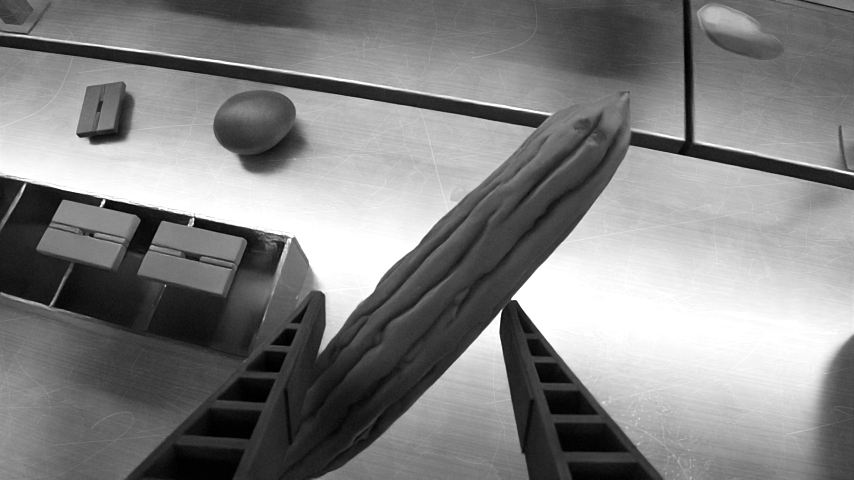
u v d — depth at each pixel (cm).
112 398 42.2
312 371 16.9
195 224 42.7
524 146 17.8
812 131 52.7
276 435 12.9
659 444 40.2
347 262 47.2
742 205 49.1
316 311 17.5
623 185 50.1
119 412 41.7
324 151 52.2
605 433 12.8
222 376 43.0
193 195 50.3
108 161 52.3
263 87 55.9
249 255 47.1
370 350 16.9
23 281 45.8
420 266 17.0
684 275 46.2
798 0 37.6
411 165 51.4
